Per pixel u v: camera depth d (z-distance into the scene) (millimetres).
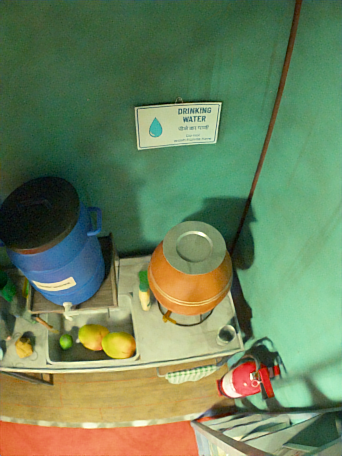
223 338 1164
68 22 493
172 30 564
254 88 733
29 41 504
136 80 671
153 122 775
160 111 748
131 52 600
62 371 1046
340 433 514
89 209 826
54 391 1610
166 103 747
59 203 739
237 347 1143
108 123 770
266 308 1069
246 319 1326
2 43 480
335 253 604
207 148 908
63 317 1340
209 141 862
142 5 495
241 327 1415
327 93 522
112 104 720
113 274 1023
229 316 1224
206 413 1576
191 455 1401
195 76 685
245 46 616
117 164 905
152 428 1513
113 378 1701
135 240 1276
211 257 882
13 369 1022
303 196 727
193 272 851
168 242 909
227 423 1092
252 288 1214
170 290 921
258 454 363
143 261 1353
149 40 580
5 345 1093
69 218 708
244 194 1129
